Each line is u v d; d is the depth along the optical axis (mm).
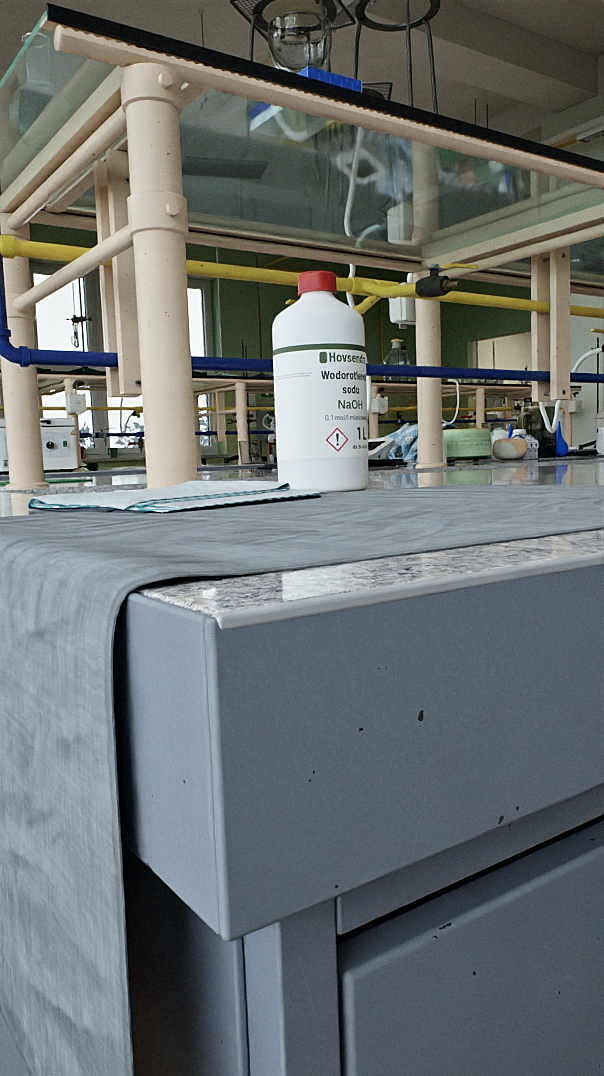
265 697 198
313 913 243
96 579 248
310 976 244
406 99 6788
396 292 1293
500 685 247
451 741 236
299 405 770
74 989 281
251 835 198
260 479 1446
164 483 865
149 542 354
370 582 229
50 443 3461
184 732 205
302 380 765
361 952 265
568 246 1628
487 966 290
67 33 779
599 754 278
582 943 322
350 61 6094
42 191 1133
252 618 194
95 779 245
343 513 483
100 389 4555
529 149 1161
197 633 193
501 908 293
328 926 247
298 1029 243
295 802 205
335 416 767
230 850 195
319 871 211
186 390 866
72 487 1253
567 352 1649
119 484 1296
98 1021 261
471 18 5414
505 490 675
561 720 265
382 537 340
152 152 828
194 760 201
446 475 1148
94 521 492
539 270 1654
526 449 2205
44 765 290
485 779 246
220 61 876
